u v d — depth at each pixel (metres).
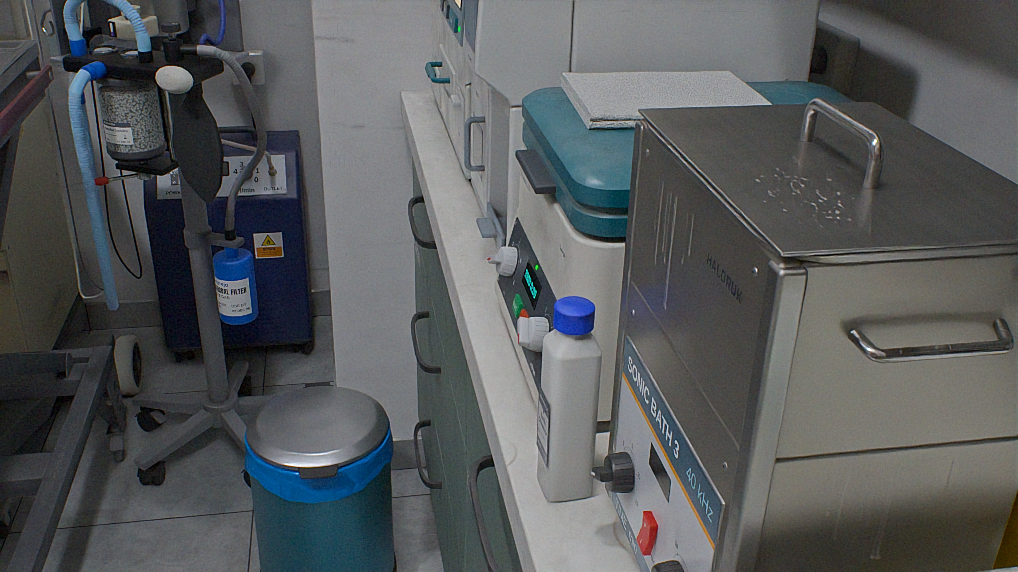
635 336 0.700
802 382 0.496
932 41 1.223
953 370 0.510
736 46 1.079
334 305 2.067
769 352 0.479
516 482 0.829
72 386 2.073
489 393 0.950
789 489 0.526
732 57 1.084
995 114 1.114
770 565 0.550
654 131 0.627
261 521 1.796
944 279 0.482
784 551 0.547
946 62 1.197
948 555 0.572
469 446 1.279
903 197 0.525
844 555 0.556
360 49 1.840
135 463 2.153
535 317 0.899
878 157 0.528
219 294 2.115
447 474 1.602
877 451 0.526
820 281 0.470
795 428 0.508
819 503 0.535
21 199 2.236
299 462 1.691
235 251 2.092
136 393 2.498
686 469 0.603
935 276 0.481
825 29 1.432
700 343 0.573
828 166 0.566
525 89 1.059
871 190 0.533
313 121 2.666
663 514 0.653
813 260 0.465
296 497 1.710
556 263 0.883
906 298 0.483
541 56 1.046
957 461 0.539
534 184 0.872
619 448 0.752
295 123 2.660
